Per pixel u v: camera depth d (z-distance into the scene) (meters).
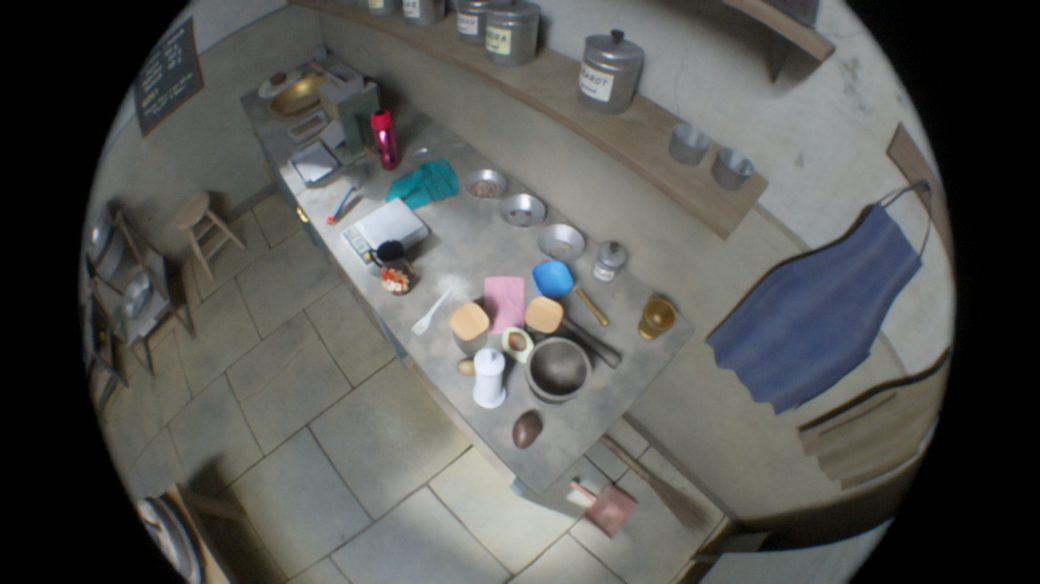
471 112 1.251
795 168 0.565
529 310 0.919
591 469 1.609
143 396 1.487
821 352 0.651
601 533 1.453
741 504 1.321
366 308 1.815
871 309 0.506
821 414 0.781
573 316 1.032
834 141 0.464
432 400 1.735
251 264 2.052
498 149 1.269
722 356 0.918
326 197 1.212
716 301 0.922
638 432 1.696
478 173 1.254
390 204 1.143
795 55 0.426
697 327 1.031
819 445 0.753
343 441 1.591
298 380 1.719
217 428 1.516
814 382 0.721
